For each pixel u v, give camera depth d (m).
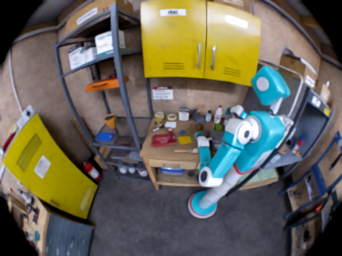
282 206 0.820
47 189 0.414
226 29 0.427
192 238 0.854
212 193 0.767
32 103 0.442
